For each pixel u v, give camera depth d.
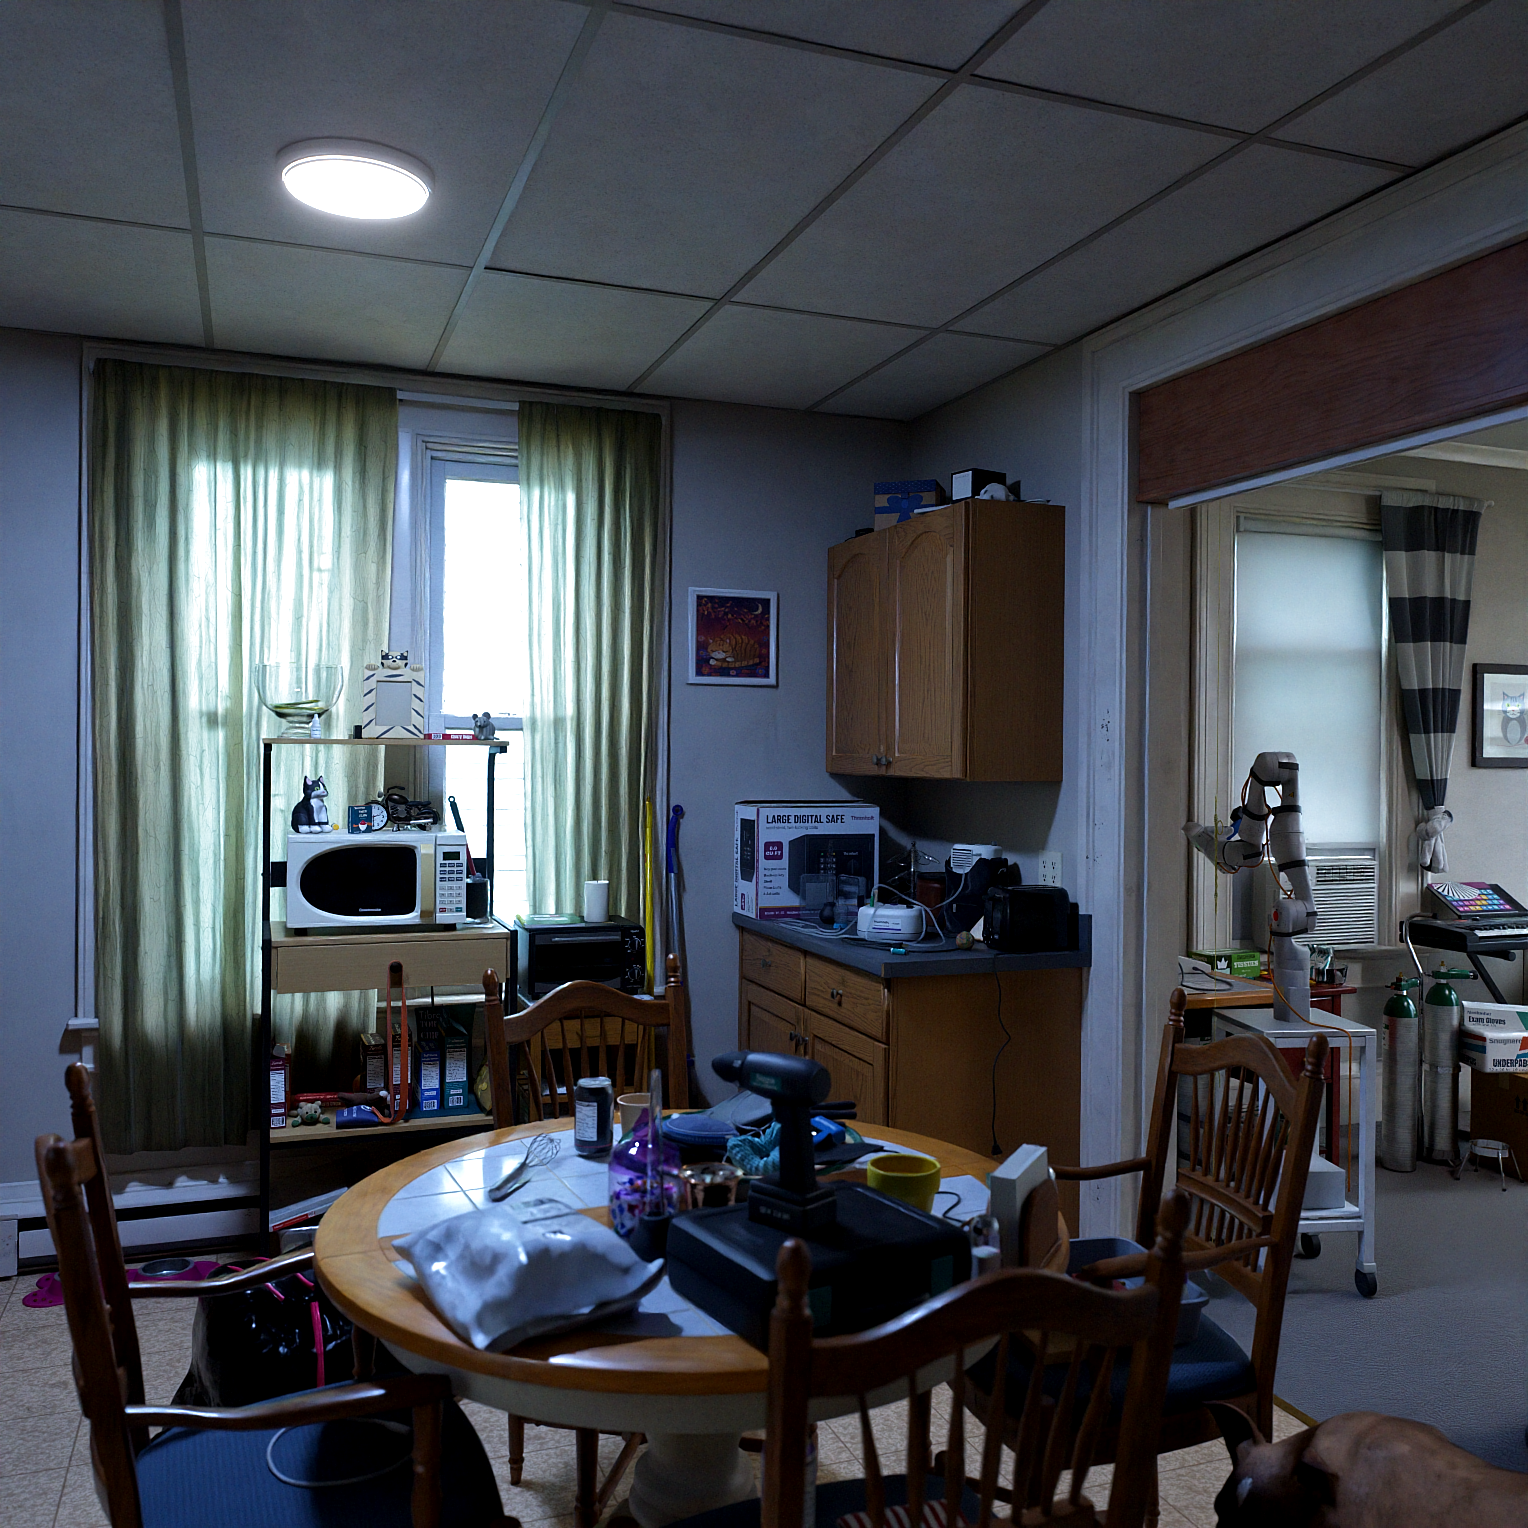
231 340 3.773
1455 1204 4.364
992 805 4.113
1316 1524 1.913
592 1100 2.241
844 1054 3.653
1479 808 5.560
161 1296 1.893
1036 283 3.258
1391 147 2.515
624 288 3.311
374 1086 3.633
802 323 3.579
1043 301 3.387
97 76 2.293
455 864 3.594
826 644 4.537
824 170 2.637
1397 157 2.558
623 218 2.889
